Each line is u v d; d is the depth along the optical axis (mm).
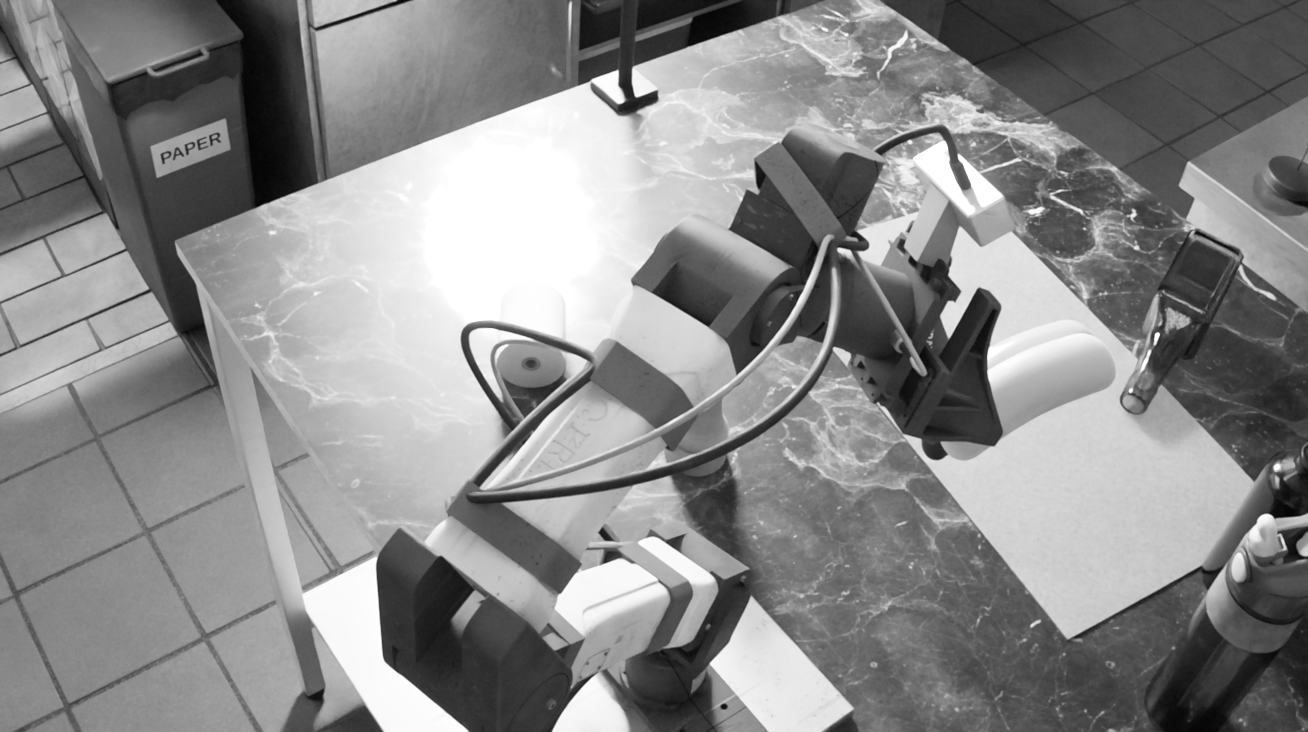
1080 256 1453
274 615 2103
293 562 1759
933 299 800
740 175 1504
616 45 2731
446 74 2256
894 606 1115
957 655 1084
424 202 1433
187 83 2156
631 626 837
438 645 711
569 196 1456
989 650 1089
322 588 1880
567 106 1573
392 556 673
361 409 1223
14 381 2401
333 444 1192
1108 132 3223
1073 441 1256
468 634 651
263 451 1590
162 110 2163
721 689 1024
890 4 2909
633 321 715
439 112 2300
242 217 1397
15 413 2346
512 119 1548
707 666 1027
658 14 2621
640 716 1011
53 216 2732
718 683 1027
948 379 806
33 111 2988
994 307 787
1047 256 1448
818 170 747
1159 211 1523
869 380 845
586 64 2715
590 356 703
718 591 918
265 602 2118
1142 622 1117
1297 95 3448
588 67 2725
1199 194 1619
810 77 1654
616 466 692
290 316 1300
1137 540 1177
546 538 665
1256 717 1054
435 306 1324
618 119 1561
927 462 1226
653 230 1427
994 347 896
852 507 1186
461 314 1318
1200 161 1618
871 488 1203
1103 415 1283
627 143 1530
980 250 1442
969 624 1106
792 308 739
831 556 1147
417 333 1296
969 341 796
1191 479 1233
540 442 694
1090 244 1469
